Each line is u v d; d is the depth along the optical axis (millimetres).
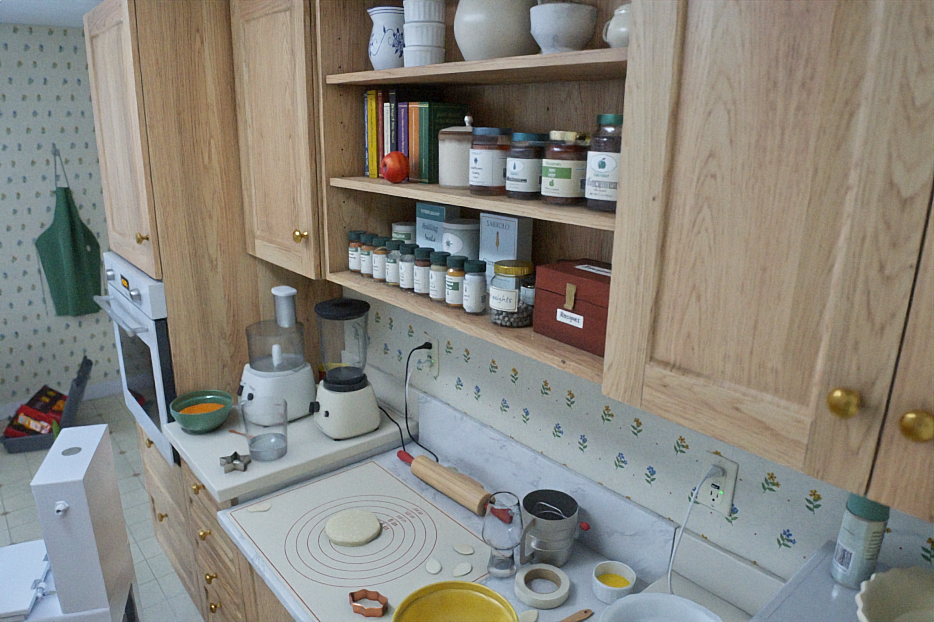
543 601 1260
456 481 1622
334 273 1601
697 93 753
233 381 1997
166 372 1864
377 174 1534
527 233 1362
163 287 1792
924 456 626
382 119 1485
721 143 739
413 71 1221
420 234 1586
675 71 766
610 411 1370
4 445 3459
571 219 987
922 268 601
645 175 824
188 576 2180
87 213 3919
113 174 1980
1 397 3824
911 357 622
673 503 1284
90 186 3894
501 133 1160
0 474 3229
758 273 732
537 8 1035
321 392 1827
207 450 1733
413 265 1411
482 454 1710
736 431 788
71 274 3804
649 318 859
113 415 3947
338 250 1605
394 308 1956
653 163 812
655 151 806
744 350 762
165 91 1673
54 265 3819
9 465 3320
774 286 720
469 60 1199
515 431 1622
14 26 3436
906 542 951
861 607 768
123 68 1692
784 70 668
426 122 1374
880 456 660
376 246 1541
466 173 1296
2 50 3427
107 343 4174
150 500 2461
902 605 809
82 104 3758
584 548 1459
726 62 716
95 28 1870
